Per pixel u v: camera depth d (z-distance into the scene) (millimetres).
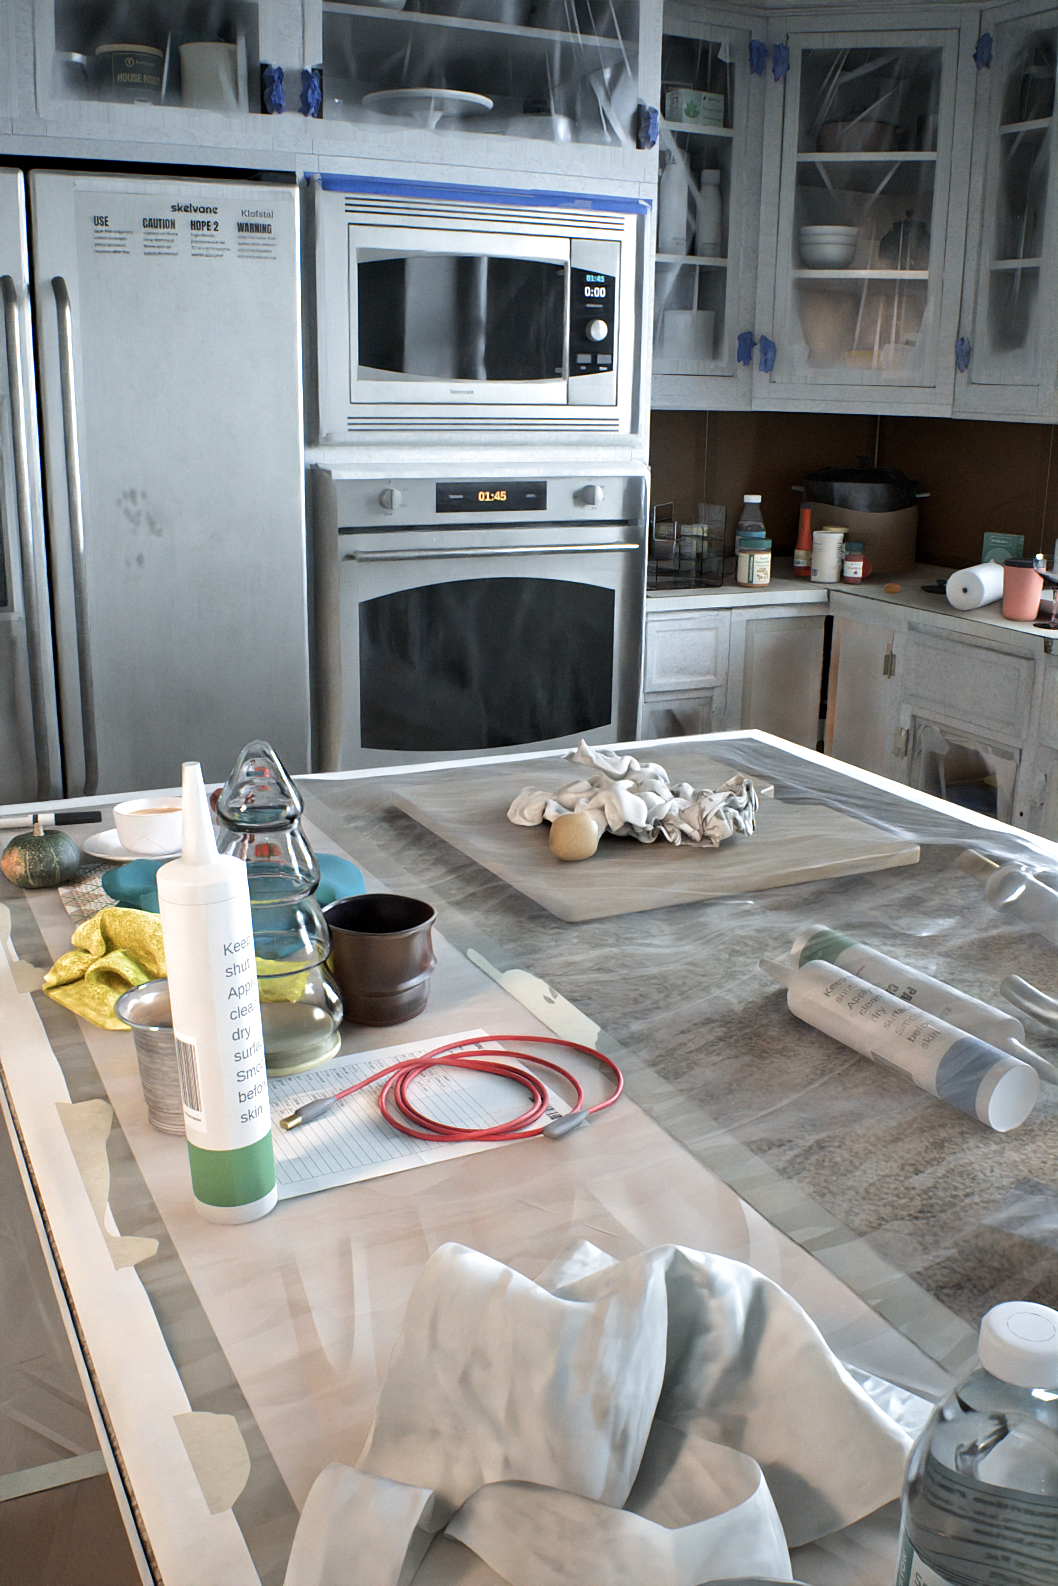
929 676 3320
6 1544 1761
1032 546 3809
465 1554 604
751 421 4111
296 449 2806
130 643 2764
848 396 3634
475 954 1255
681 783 1593
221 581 2811
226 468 2756
